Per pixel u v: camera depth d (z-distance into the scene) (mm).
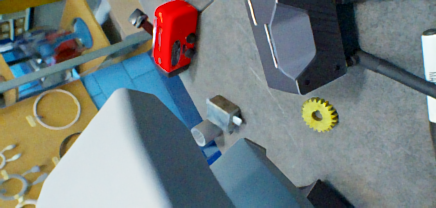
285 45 280
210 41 475
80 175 91
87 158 93
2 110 1433
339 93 355
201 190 74
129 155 74
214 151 1940
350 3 300
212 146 1976
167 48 461
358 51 307
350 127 366
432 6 255
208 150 1990
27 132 1474
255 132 500
